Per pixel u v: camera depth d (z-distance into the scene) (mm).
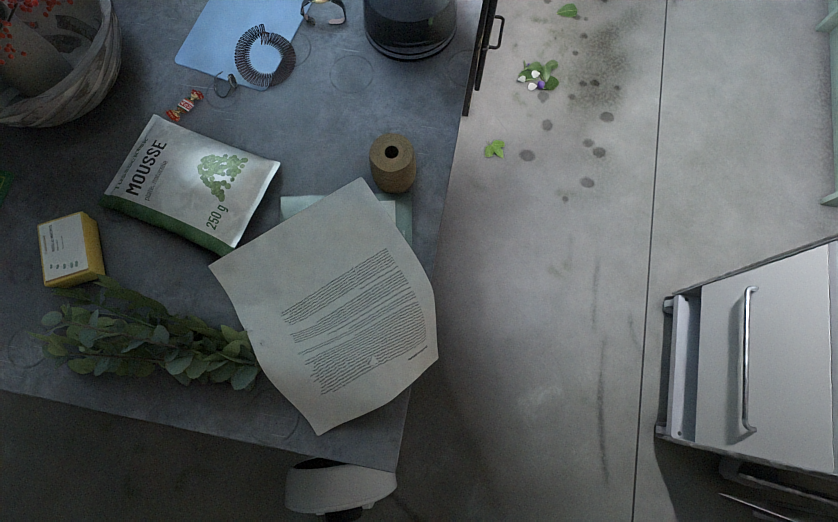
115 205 754
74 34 855
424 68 840
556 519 1224
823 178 1447
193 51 859
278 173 795
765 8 1612
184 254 762
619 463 1254
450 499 1243
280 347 667
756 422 881
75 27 846
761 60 1560
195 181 733
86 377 715
